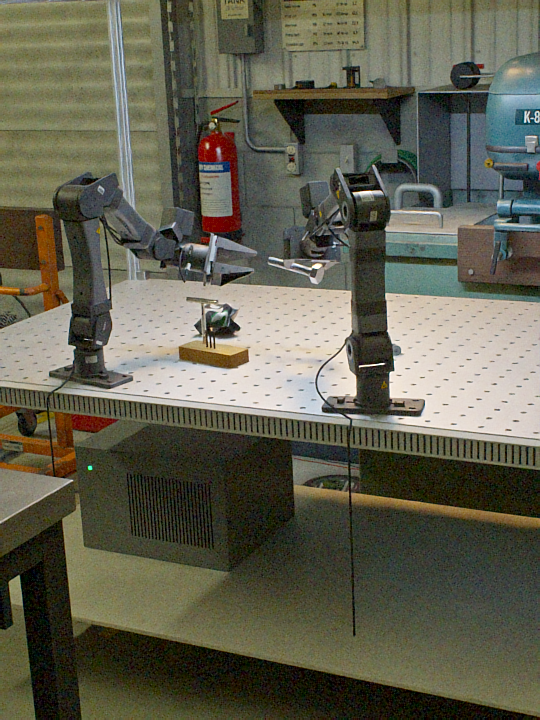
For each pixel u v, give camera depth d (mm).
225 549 2996
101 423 4721
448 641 2640
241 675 2987
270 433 2382
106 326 2624
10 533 1667
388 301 3214
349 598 2851
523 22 4082
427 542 3125
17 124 5060
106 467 3091
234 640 2686
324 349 2797
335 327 2981
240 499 3028
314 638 2679
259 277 4794
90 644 3167
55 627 1797
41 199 5088
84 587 2968
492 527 3195
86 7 4756
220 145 4551
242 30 4468
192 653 3099
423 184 3850
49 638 1796
